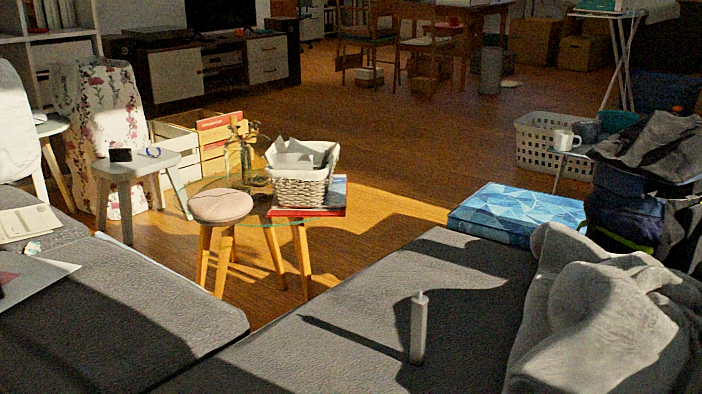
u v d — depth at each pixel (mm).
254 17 5425
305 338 1314
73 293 1478
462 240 1785
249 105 5060
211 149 3449
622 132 1734
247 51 5139
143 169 2632
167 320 1381
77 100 2689
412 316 1178
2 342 1296
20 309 1416
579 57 6383
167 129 3507
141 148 2882
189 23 4935
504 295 1468
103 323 1360
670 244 1595
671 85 4577
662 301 1138
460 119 4639
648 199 1604
